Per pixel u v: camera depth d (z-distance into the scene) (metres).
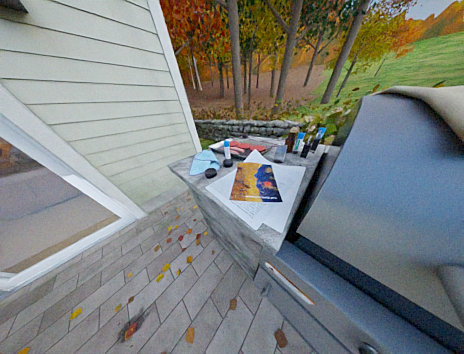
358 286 0.158
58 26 0.593
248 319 0.635
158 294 0.752
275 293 0.430
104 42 0.714
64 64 0.645
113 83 0.799
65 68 0.651
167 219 1.275
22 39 0.545
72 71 0.670
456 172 0.094
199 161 0.500
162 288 0.776
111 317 0.682
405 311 0.129
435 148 0.104
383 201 0.114
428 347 0.117
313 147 0.497
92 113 0.781
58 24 0.592
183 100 1.175
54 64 0.624
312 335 0.375
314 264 0.184
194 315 0.663
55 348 0.605
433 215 0.096
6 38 0.520
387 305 0.141
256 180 0.341
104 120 0.835
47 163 0.756
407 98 0.149
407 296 0.116
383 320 0.133
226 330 0.609
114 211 1.146
